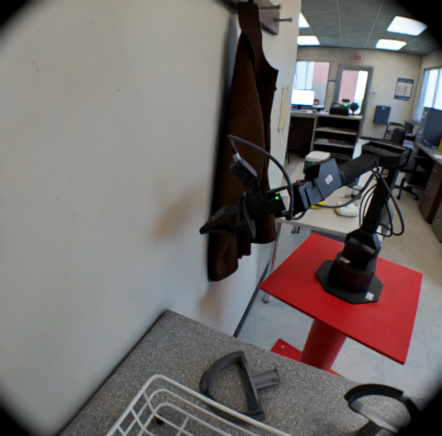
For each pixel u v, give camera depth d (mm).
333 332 830
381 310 677
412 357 1354
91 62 303
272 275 819
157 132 458
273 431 302
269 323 1644
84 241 362
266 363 500
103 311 429
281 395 441
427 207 2819
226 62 637
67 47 268
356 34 4862
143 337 567
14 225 264
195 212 668
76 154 319
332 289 747
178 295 685
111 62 330
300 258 899
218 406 334
